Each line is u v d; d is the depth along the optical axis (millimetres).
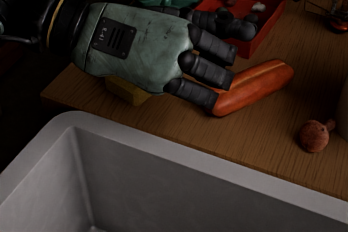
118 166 552
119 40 429
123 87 548
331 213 462
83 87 582
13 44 1954
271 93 578
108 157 547
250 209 504
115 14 433
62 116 541
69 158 555
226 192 500
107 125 535
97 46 431
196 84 445
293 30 708
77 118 540
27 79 1926
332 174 500
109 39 430
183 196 539
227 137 532
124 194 591
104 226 677
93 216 669
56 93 570
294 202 469
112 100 567
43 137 515
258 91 559
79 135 540
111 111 552
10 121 1741
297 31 706
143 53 424
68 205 591
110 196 609
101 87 584
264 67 584
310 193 479
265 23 663
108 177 578
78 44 436
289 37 693
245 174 493
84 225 662
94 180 598
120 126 535
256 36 638
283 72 585
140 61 424
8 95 1846
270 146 525
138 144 516
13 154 1623
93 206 648
